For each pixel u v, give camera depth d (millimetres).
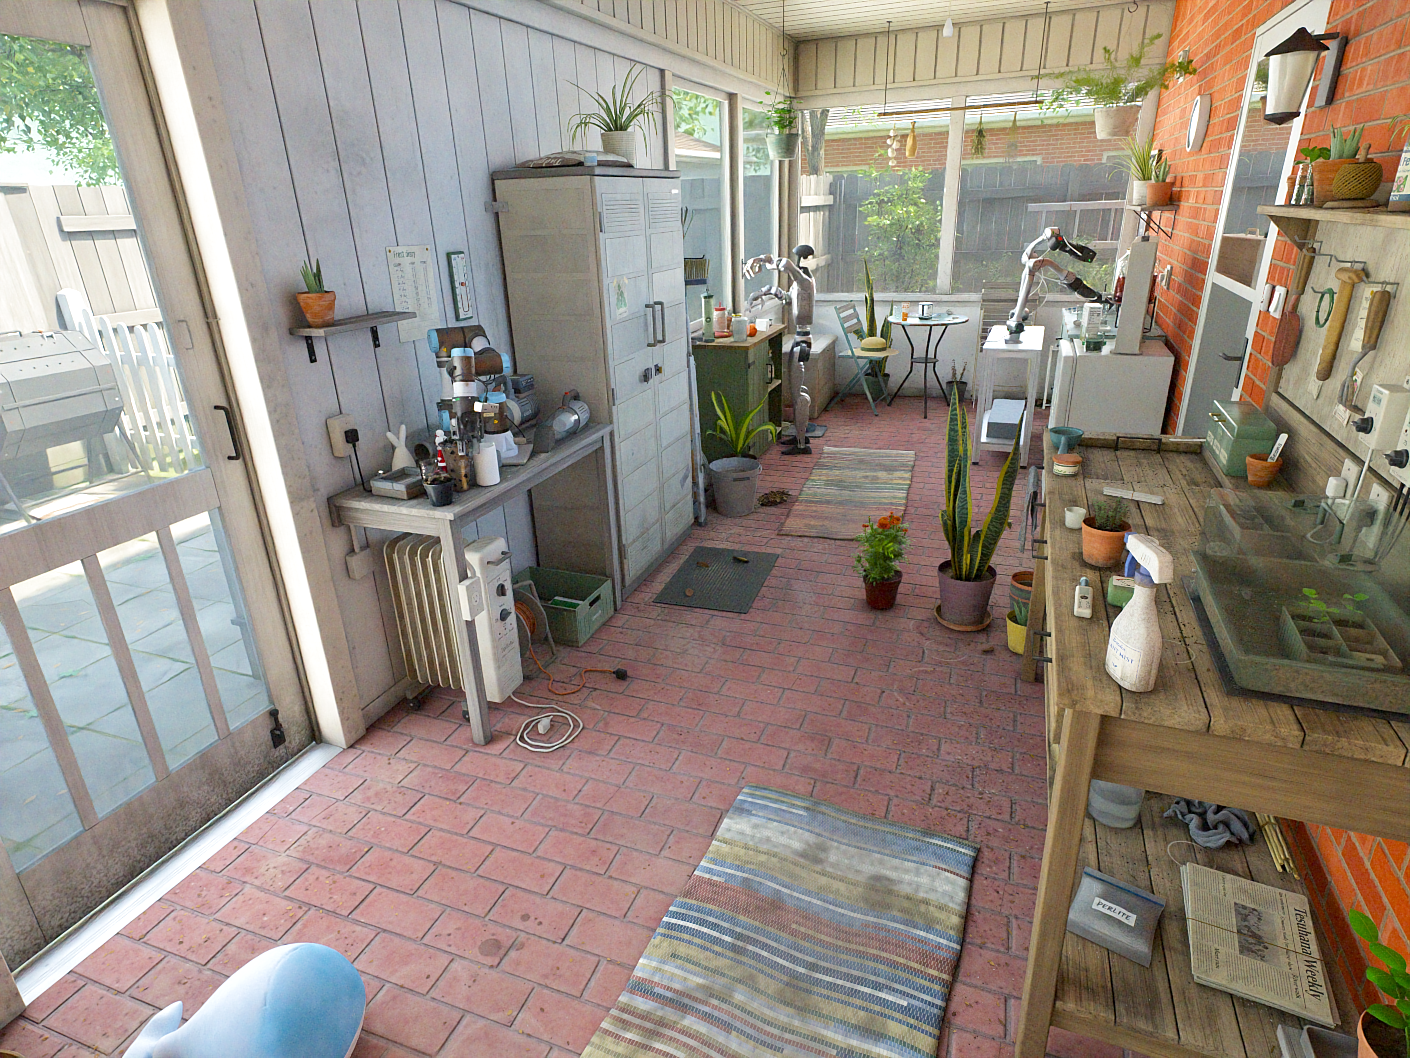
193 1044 1516
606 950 1849
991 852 2082
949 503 3047
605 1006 1722
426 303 2737
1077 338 4310
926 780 2342
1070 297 6098
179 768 2172
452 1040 1666
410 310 2669
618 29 3662
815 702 2721
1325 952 1528
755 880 2013
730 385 4847
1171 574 1140
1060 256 7515
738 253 5620
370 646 2659
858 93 6157
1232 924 1557
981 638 3074
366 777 2448
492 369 2431
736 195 5486
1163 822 1842
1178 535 1745
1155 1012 1426
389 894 2024
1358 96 2038
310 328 2222
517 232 3025
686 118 4758
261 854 2170
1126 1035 1436
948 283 6397
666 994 1733
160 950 1905
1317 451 1869
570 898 1990
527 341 3173
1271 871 1706
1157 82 4058
